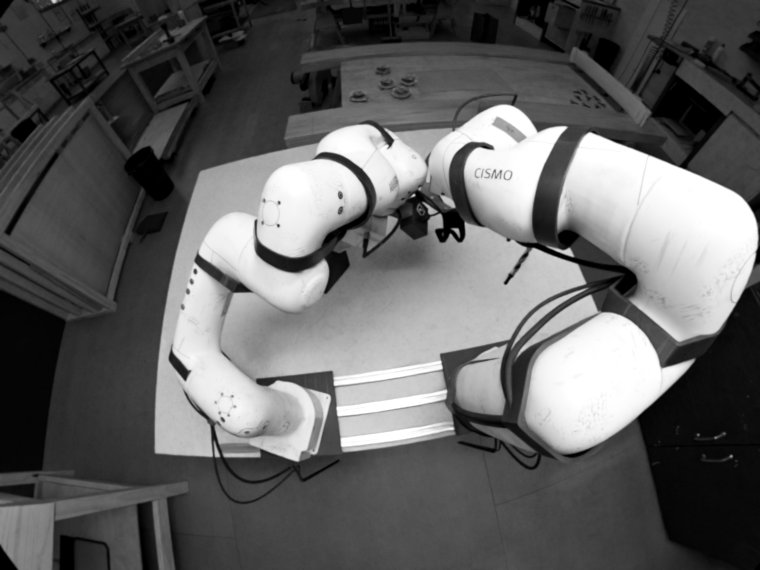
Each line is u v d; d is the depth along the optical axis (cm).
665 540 83.7
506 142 25.7
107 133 151.1
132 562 71.0
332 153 29.8
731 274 9.7
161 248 176.5
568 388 14.1
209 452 55.0
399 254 77.0
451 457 117.3
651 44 220.8
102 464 109.5
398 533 102.2
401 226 53.1
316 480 114.0
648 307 15.1
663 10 187.4
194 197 91.7
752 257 9.3
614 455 109.1
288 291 28.8
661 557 80.1
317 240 27.8
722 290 10.3
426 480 113.1
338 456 119.1
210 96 280.0
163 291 160.5
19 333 147.2
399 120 120.2
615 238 15.7
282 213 24.8
